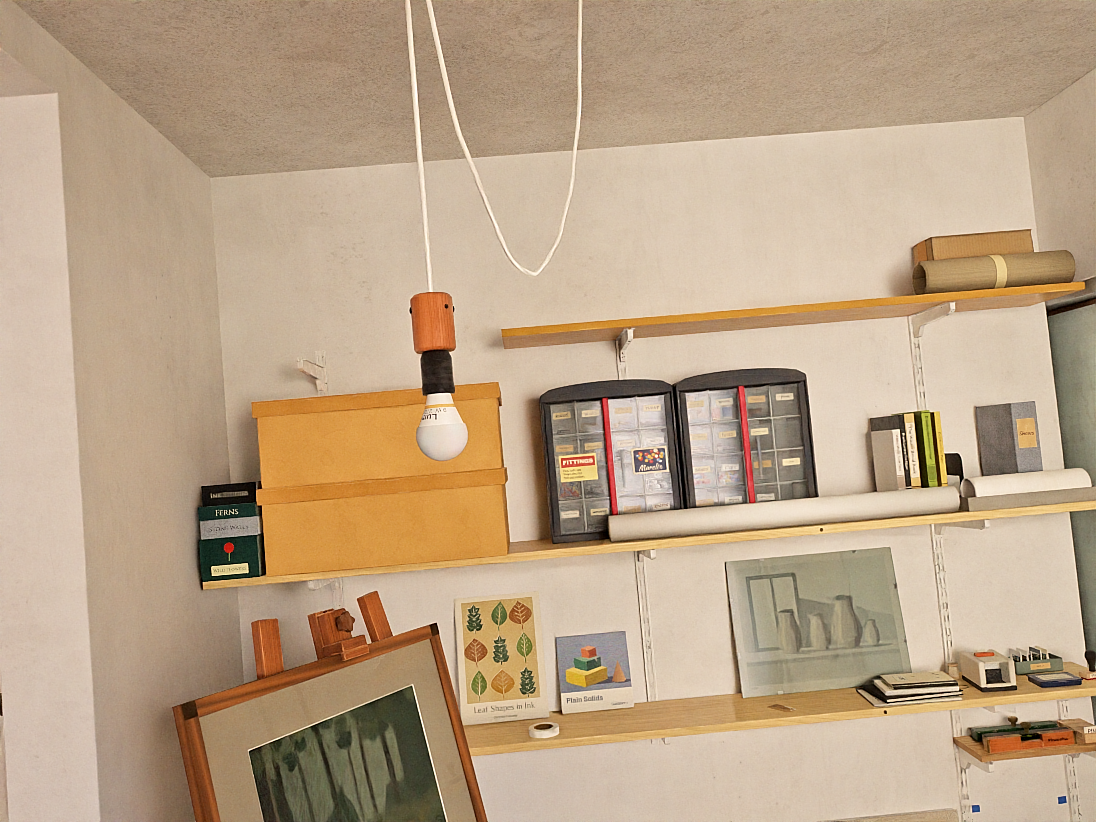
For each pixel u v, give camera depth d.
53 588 1.522
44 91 1.558
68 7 1.479
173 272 2.040
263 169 2.325
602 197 2.380
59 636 1.518
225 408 2.320
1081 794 2.328
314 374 2.218
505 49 1.766
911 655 2.335
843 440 2.362
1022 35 1.908
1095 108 2.132
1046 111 2.323
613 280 2.368
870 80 2.082
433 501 1.990
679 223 2.382
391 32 1.658
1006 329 2.391
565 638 2.304
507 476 2.282
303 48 1.690
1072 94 2.213
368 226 2.358
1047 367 2.388
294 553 1.975
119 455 1.690
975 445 2.371
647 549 2.033
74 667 1.516
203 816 1.280
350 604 2.302
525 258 2.365
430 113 2.053
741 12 1.697
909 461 2.168
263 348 2.332
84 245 1.621
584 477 2.168
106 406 1.654
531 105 2.057
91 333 1.619
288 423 1.989
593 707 2.252
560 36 1.731
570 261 2.368
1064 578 2.358
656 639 2.319
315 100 1.928
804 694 2.242
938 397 2.375
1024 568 2.356
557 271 2.365
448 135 2.199
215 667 2.093
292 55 1.714
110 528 1.629
